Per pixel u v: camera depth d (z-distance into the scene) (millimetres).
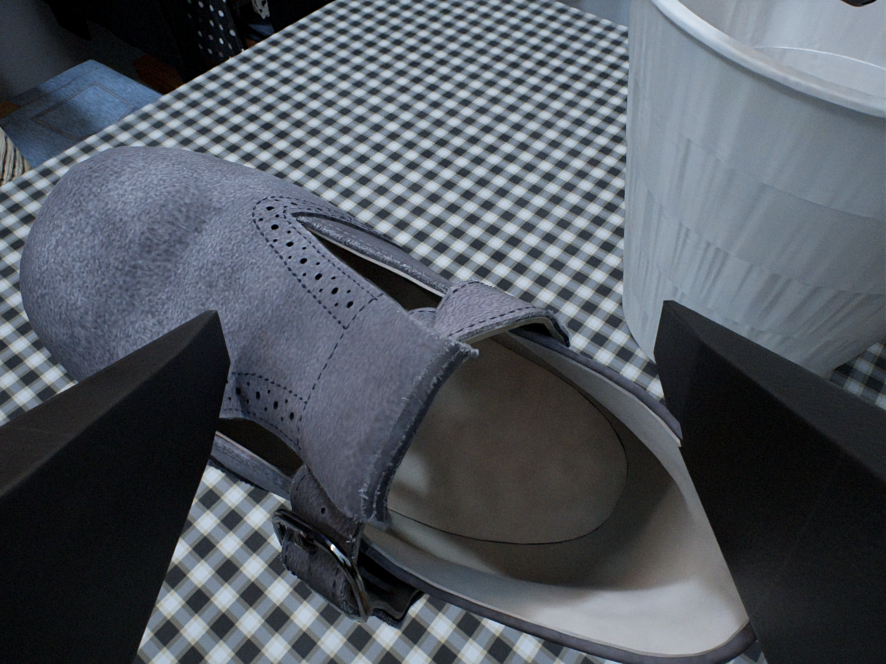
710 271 362
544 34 782
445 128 672
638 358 499
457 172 631
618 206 601
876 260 298
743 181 297
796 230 300
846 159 256
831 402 69
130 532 75
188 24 916
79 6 1023
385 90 713
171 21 906
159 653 376
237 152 650
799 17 442
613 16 1591
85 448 66
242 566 406
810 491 66
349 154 647
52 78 1100
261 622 386
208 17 956
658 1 273
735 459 79
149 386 77
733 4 433
